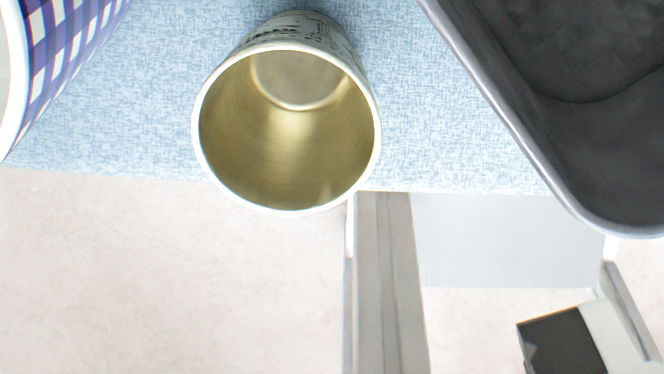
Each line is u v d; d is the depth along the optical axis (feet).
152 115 0.854
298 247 4.112
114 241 3.973
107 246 3.975
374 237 1.762
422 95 0.888
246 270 4.110
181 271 4.065
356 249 1.710
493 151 0.917
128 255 4.003
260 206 0.700
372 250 1.710
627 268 4.411
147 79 0.843
